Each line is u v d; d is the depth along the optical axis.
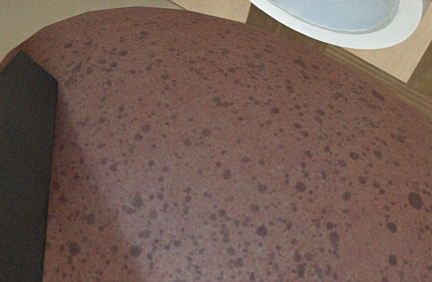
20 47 0.138
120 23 0.134
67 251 0.124
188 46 0.131
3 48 0.676
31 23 0.683
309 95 0.130
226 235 0.121
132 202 0.122
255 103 0.127
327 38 0.552
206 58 0.130
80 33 0.134
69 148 0.126
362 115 0.131
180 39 0.132
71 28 0.135
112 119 0.125
